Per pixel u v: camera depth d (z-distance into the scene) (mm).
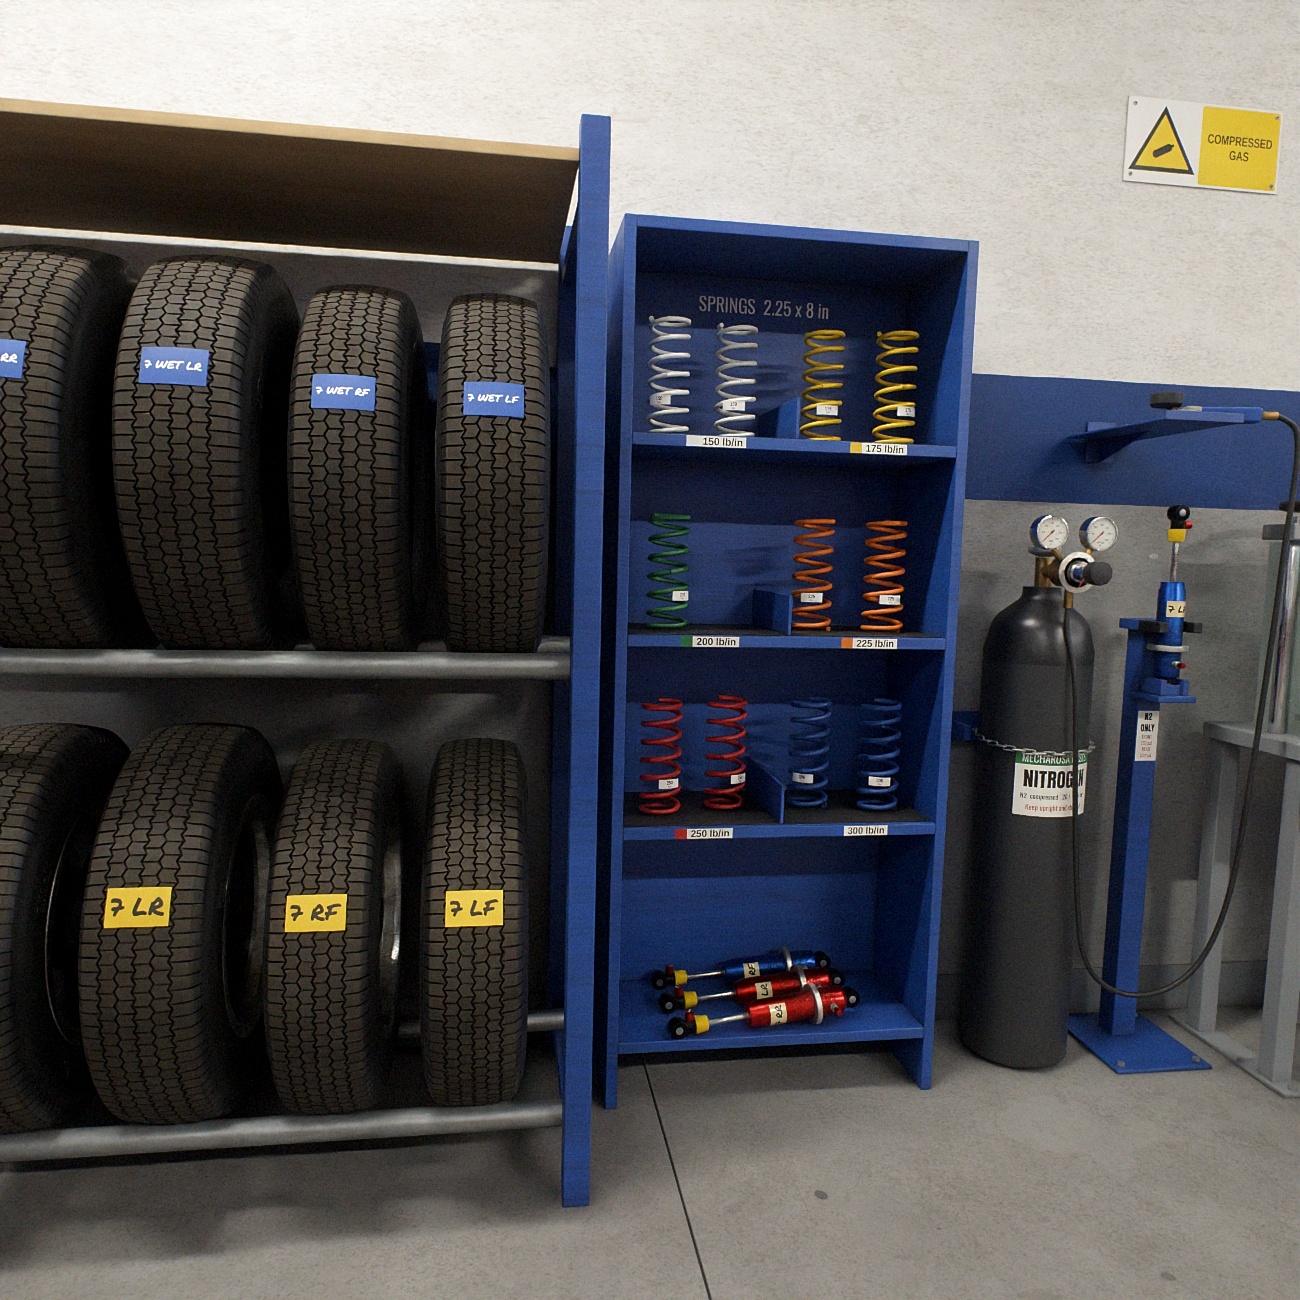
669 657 1911
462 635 1372
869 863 2021
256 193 1471
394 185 1424
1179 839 2136
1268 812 2162
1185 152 1969
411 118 1747
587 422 1346
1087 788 2089
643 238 1630
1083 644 1813
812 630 1807
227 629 1316
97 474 1666
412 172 1372
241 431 1218
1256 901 2181
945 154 1899
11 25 1638
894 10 1855
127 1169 1527
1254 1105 1790
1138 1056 1941
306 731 1832
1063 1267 1367
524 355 1296
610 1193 1499
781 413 1740
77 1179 1500
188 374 1189
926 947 1793
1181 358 2018
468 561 1285
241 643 1354
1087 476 2014
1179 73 1953
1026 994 1864
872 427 1924
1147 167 1960
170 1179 1506
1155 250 1984
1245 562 2089
